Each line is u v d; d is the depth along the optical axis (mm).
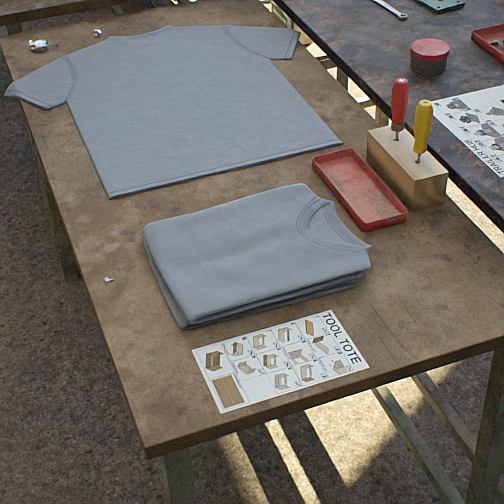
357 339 1408
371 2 2275
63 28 2333
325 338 1411
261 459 2223
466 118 1818
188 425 1284
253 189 1736
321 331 1424
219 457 2232
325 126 1901
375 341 1403
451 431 2068
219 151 1838
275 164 1802
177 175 1774
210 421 1288
